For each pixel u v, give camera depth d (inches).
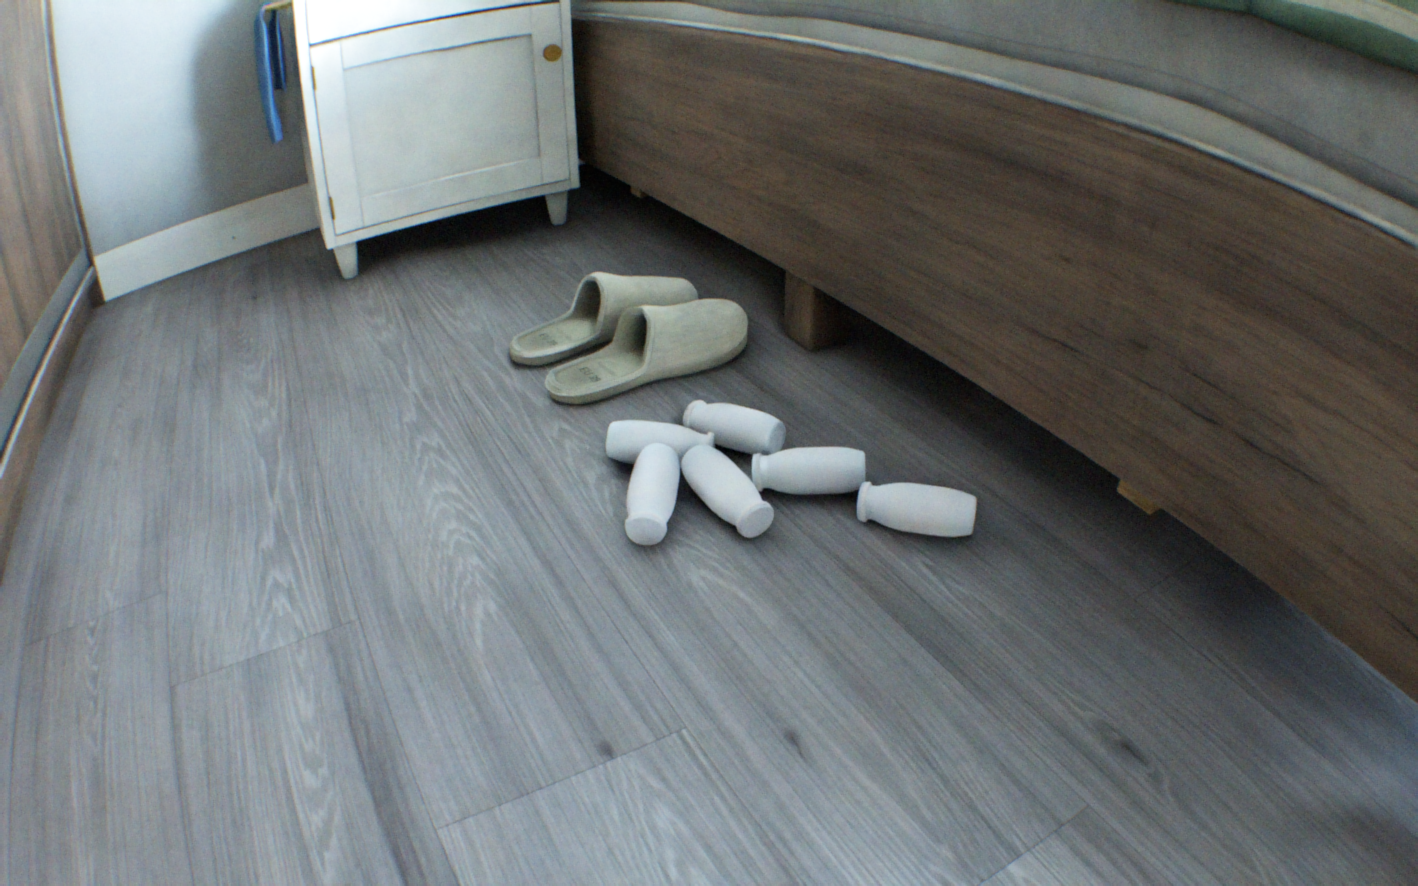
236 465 33.84
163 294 52.54
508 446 34.91
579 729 23.39
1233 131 19.85
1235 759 21.94
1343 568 19.69
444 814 20.76
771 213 39.35
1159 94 21.48
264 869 18.57
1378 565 18.61
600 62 50.13
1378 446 17.79
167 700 22.86
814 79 32.94
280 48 41.95
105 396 39.82
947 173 28.63
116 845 18.11
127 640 24.80
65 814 18.49
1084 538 30.36
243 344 44.09
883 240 33.07
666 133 45.66
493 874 19.41
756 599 27.82
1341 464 18.99
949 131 27.73
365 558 29.04
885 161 31.21
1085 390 26.67
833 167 34.10
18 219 34.00
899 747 23.02
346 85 43.67
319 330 44.97
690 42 40.11
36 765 19.67
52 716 21.45
